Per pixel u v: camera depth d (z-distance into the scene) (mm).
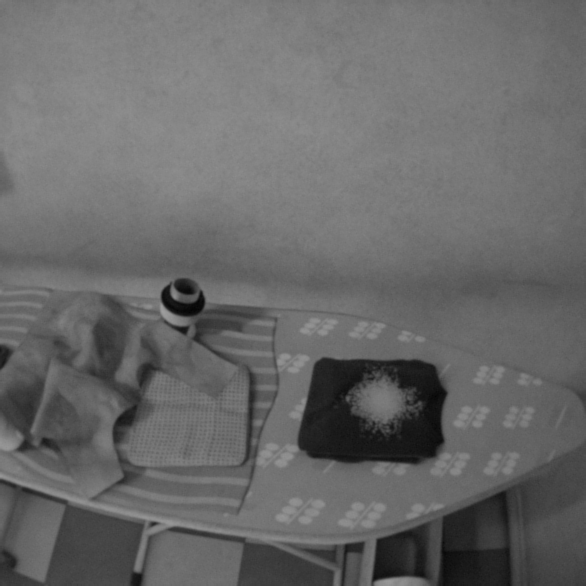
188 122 631
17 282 913
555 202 644
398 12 490
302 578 1204
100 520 1309
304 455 583
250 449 588
